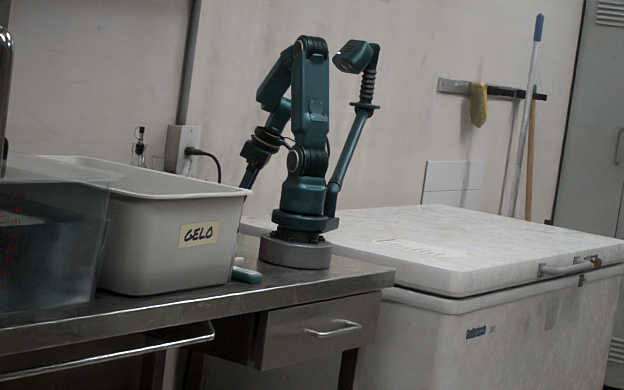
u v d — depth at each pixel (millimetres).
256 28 3209
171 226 2054
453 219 3659
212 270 2188
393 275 2668
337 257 2722
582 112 5147
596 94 5113
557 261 3211
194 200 2092
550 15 4861
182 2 2936
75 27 2644
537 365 3232
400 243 3009
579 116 5154
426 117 4107
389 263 2799
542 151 5031
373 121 3811
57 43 2607
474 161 4468
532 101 4669
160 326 2005
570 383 3490
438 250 2978
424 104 4078
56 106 2639
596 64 5110
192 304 2069
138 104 2867
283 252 2510
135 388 3040
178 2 2923
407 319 2778
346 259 2711
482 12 4332
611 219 5094
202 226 2129
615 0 5059
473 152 4466
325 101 2557
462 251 3019
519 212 4934
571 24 5068
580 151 5156
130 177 2369
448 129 4261
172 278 2091
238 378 3018
